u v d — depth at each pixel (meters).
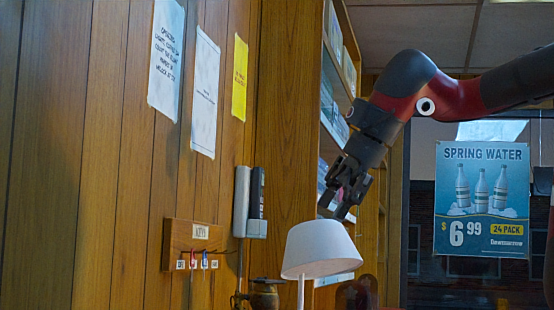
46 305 0.979
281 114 2.132
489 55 4.505
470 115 1.534
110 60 1.158
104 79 1.138
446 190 4.964
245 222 1.902
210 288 1.727
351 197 1.462
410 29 4.074
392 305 4.871
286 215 2.096
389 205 4.947
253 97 2.109
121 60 1.199
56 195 0.999
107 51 1.147
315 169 2.097
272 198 2.108
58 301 1.010
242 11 1.964
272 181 2.114
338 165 1.580
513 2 3.554
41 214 0.961
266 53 2.160
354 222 3.212
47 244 0.978
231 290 1.915
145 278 1.323
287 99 2.134
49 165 0.978
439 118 1.556
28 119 0.924
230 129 1.871
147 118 1.316
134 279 1.273
